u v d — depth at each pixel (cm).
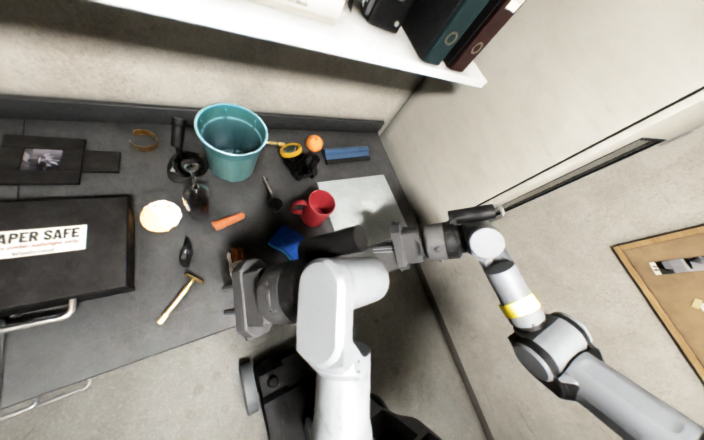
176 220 58.8
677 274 83.1
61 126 57.7
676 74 43.2
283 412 105.8
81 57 49.7
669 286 85.0
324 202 75.3
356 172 92.8
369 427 27.3
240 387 116.1
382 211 89.1
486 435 158.0
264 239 67.1
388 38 49.2
